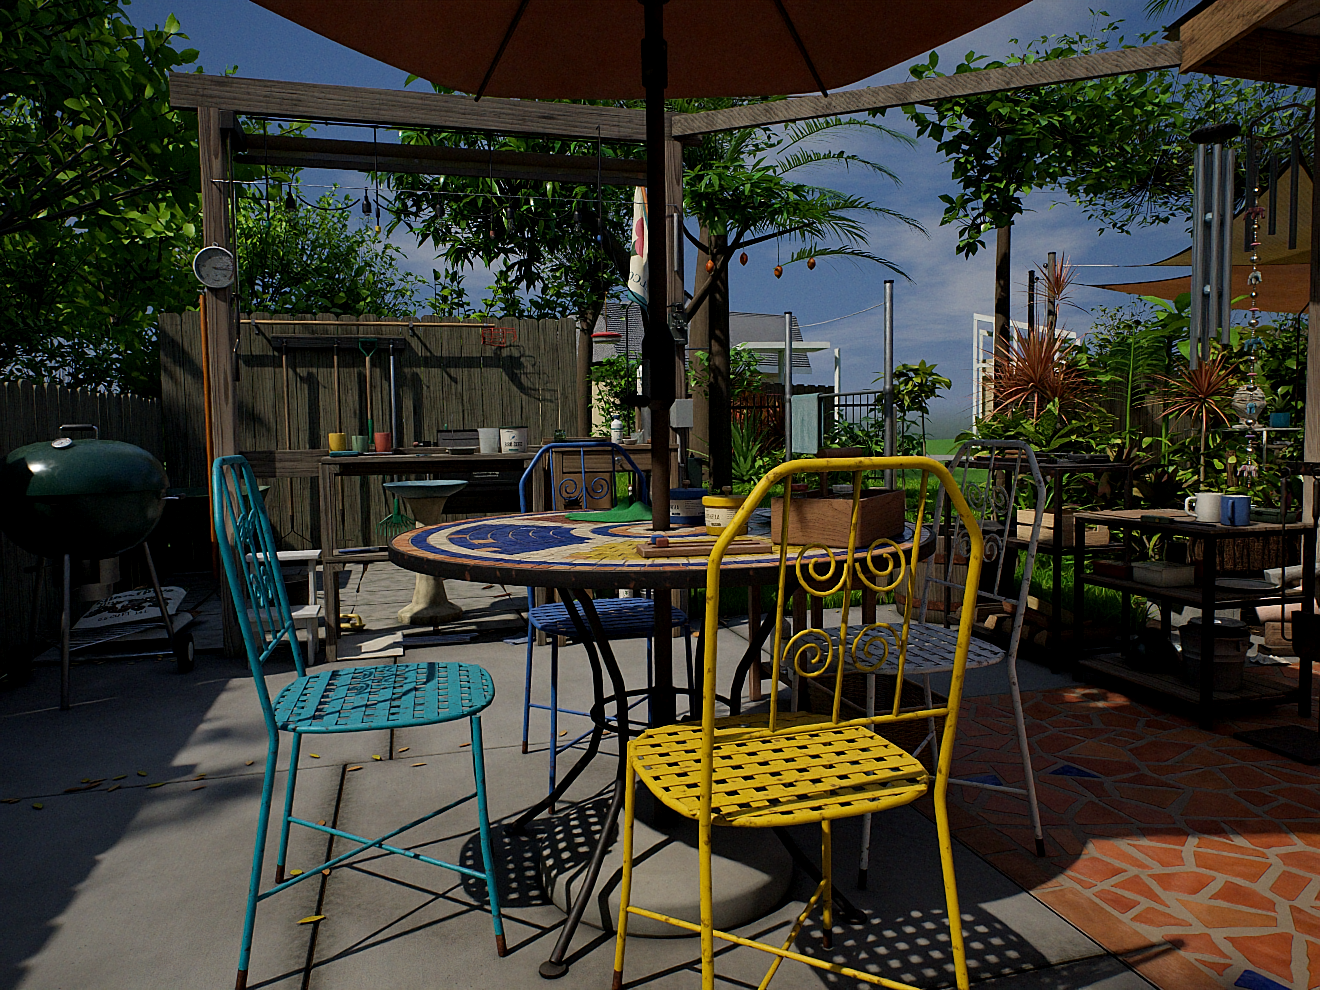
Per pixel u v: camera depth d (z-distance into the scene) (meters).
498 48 2.546
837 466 1.087
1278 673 3.403
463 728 2.912
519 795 2.371
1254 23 3.215
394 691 1.767
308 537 6.550
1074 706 3.042
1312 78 3.744
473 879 1.931
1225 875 1.902
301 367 6.469
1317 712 2.946
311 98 3.860
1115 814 2.202
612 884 1.737
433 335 6.698
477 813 2.264
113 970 1.622
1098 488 5.242
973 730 2.819
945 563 4.107
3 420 3.770
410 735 2.853
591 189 7.893
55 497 3.145
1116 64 3.706
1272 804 2.249
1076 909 1.776
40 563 3.477
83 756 2.709
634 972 1.592
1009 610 3.788
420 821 1.863
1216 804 2.250
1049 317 6.494
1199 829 2.115
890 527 1.690
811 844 2.069
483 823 1.638
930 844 2.060
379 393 6.621
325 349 6.506
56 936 1.735
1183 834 2.090
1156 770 2.475
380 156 4.061
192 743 2.809
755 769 1.331
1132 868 1.938
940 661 1.920
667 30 2.481
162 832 2.183
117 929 1.757
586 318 17.722
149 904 1.849
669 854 1.818
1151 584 3.031
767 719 1.557
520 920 1.767
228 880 1.943
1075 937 1.679
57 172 7.023
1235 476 4.253
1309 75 3.739
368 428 6.615
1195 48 3.548
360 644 4.005
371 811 2.286
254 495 1.838
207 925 1.766
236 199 8.130
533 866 1.985
